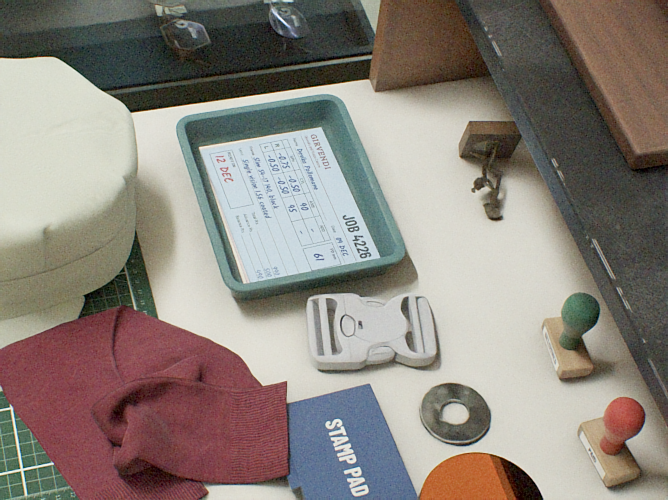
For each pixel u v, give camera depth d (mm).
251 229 1060
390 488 923
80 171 970
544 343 1028
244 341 1004
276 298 1031
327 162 1110
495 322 1036
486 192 1117
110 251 997
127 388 923
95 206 959
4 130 991
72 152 983
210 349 994
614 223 789
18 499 906
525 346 1024
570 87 856
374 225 1072
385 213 1054
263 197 1081
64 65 1049
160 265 1041
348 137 1106
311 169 1104
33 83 1029
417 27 1129
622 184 809
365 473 928
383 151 1135
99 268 995
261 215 1069
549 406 993
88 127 1003
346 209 1081
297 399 977
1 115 1001
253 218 1067
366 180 1079
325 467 928
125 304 1012
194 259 1047
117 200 971
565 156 819
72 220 944
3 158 971
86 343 974
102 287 1020
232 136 1120
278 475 925
